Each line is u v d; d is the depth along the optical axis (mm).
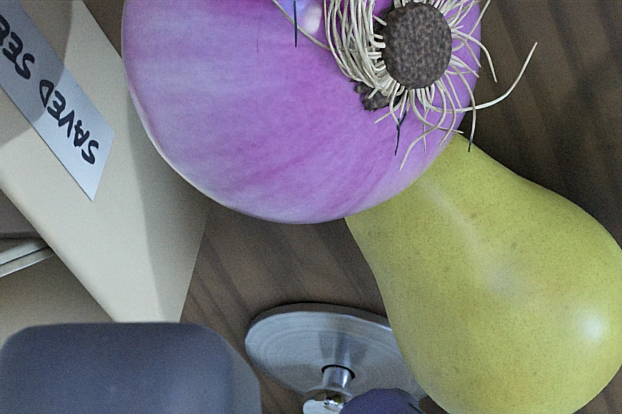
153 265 450
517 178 427
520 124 427
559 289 411
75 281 480
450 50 322
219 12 315
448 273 412
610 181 441
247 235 504
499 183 418
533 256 412
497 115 426
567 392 418
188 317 559
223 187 334
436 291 414
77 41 416
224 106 319
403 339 430
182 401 88
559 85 410
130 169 439
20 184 390
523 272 410
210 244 513
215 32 315
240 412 93
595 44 394
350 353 540
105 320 467
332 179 328
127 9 334
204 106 321
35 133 396
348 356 542
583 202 452
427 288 415
